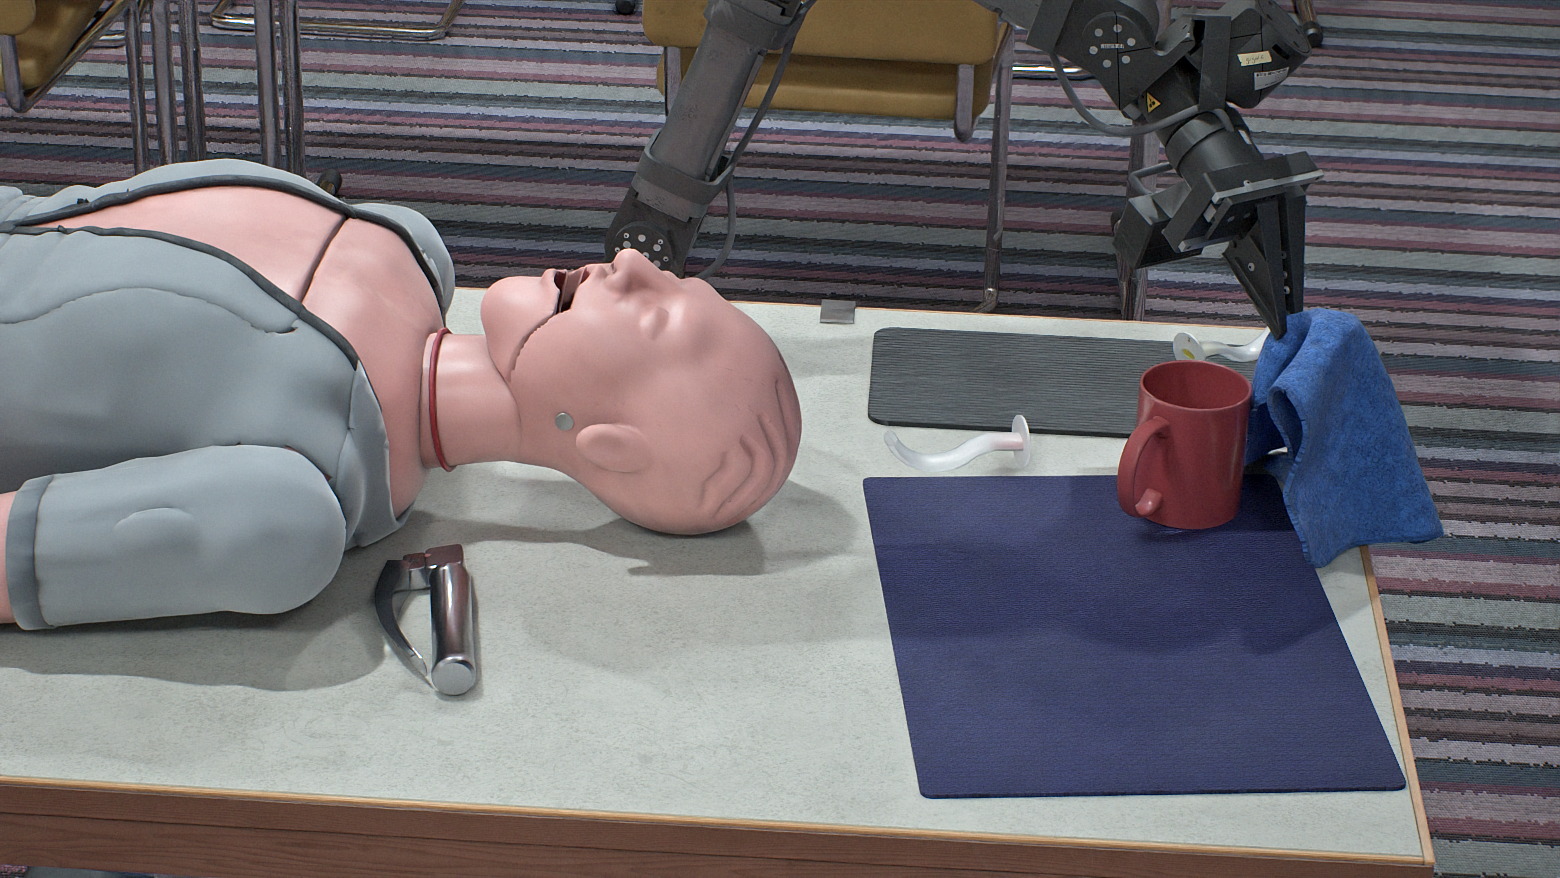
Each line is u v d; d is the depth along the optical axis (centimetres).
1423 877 191.0
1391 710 205.5
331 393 207.6
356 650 208.4
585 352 213.0
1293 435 221.6
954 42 369.3
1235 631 213.2
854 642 211.2
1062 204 465.6
